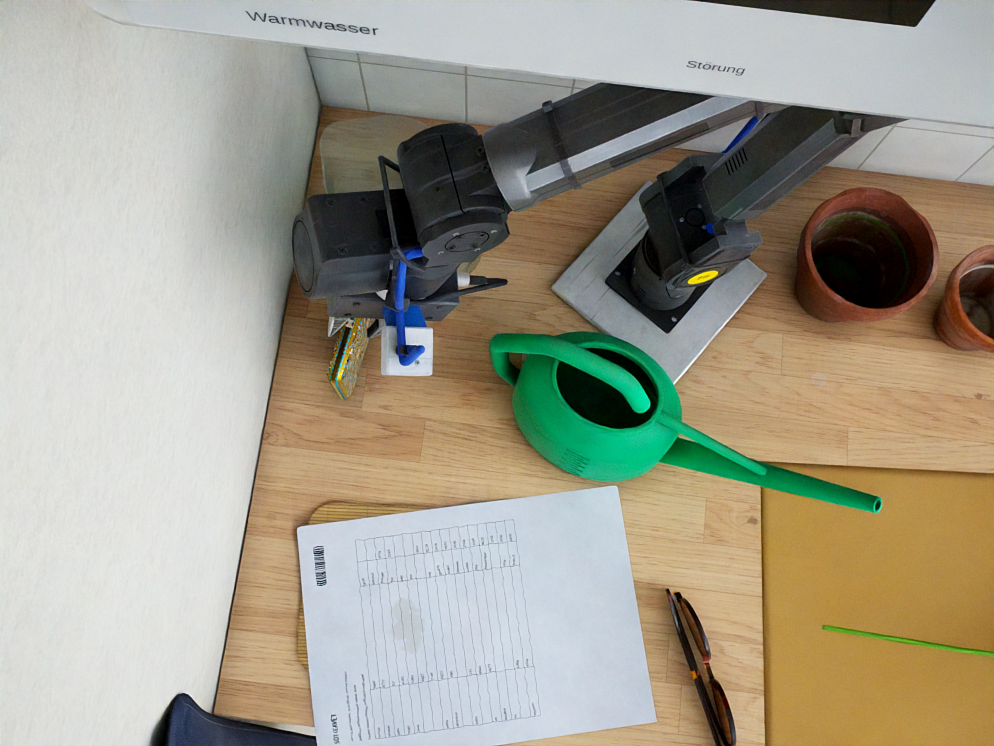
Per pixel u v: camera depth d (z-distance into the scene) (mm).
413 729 855
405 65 907
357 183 979
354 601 877
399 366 723
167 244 610
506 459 915
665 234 811
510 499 904
